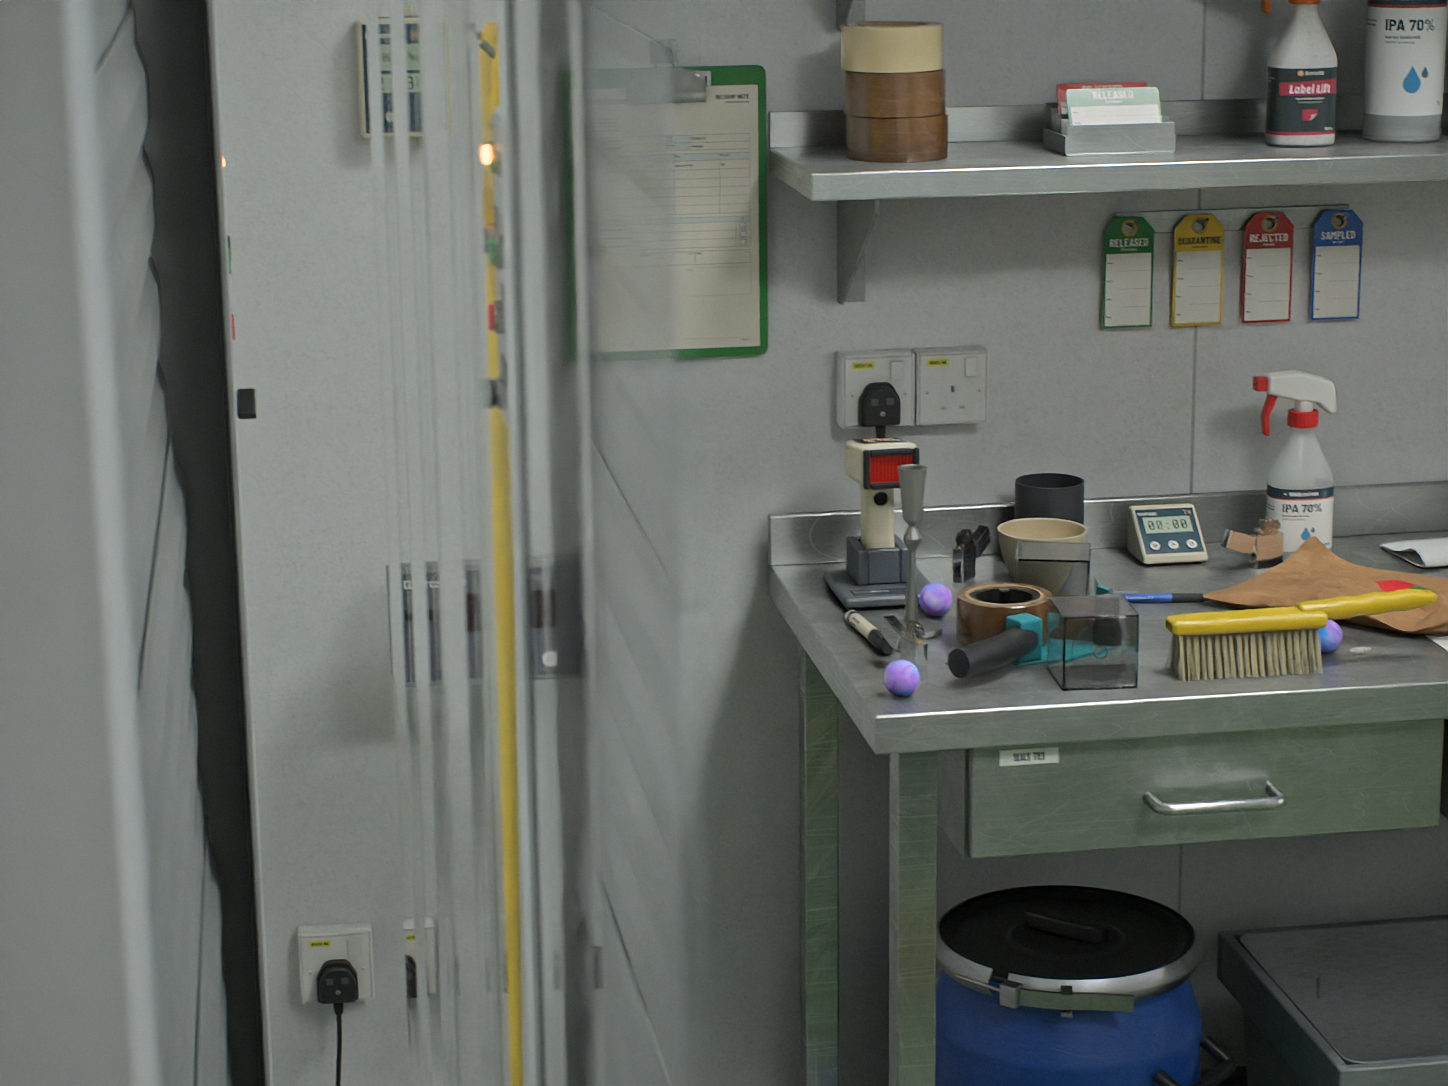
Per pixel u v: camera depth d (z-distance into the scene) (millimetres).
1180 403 3438
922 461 3404
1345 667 2942
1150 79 3338
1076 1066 3091
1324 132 3222
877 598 3167
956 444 3405
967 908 3295
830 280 3334
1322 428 3474
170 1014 1600
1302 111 3210
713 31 3244
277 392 3263
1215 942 3615
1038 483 3378
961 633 3016
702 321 3309
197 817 2163
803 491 3389
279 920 3412
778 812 3480
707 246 3288
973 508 3385
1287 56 3200
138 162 2046
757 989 3531
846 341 3354
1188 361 3427
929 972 2909
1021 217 3352
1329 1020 3457
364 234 3236
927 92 3117
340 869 3409
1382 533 3476
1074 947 3180
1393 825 2950
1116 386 3420
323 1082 3470
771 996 3536
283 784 3373
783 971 3531
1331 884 3621
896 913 2894
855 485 3398
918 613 3158
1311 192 3401
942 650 3018
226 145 3189
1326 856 3611
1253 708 2864
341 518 3309
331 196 3220
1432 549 3325
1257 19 3341
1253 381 3322
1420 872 3637
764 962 3524
